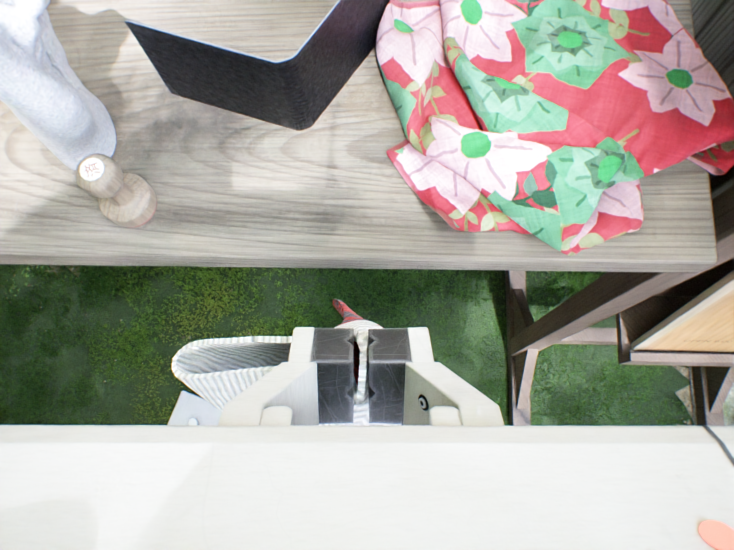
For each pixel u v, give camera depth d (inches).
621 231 16.41
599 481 3.85
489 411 4.90
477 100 16.94
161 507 3.68
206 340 7.49
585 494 3.76
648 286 24.51
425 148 16.90
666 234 16.95
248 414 4.87
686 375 50.60
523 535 3.51
